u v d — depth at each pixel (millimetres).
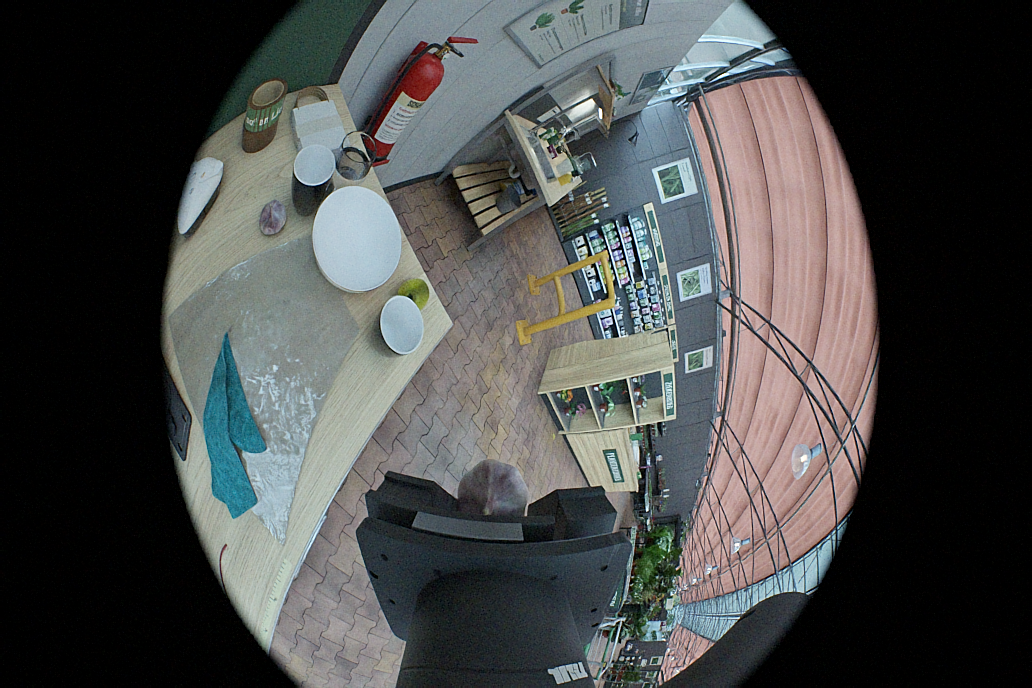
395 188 1337
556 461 2724
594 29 537
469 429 1659
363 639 471
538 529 72
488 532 65
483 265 2159
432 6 226
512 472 159
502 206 2135
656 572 4945
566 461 2969
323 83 208
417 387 1352
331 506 712
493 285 2244
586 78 1145
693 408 5648
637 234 3787
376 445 1035
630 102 2083
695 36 395
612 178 3701
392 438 1131
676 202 3383
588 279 4629
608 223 4168
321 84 205
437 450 1380
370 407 344
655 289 4343
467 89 786
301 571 408
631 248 4022
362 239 356
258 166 130
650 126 2823
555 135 1883
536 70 865
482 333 1986
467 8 290
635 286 4625
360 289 323
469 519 70
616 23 475
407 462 1175
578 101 1621
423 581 52
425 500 79
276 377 199
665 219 3665
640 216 3821
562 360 2796
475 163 2092
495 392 1995
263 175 148
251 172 118
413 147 1014
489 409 1889
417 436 1278
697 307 4235
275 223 180
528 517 75
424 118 817
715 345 4426
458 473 1479
